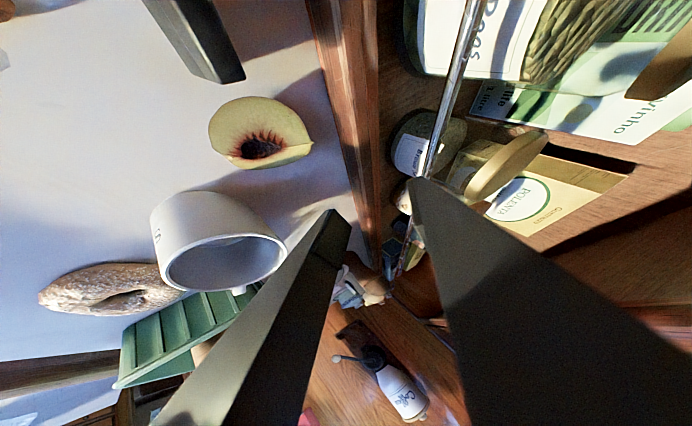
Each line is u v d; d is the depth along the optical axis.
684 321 0.071
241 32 0.096
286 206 0.208
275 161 0.143
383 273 0.679
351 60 0.096
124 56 0.085
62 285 0.135
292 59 0.115
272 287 0.051
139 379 0.205
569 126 0.174
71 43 0.076
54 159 0.098
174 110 0.106
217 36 0.065
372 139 0.147
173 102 0.103
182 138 0.117
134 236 0.149
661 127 0.146
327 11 0.081
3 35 0.069
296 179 0.186
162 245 0.106
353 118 0.123
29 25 0.070
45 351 0.194
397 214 0.356
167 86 0.098
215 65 0.070
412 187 0.057
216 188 0.152
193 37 0.063
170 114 0.106
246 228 0.117
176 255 0.099
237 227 0.114
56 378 0.194
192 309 0.226
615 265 0.195
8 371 0.175
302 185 0.196
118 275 0.149
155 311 0.233
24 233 0.114
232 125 0.111
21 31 0.070
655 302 0.089
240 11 0.091
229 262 0.172
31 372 0.185
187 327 0.210
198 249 0.169
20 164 0.093
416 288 0.727
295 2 0.098
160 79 0.095
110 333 0.223
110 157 0.108
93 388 0.411
